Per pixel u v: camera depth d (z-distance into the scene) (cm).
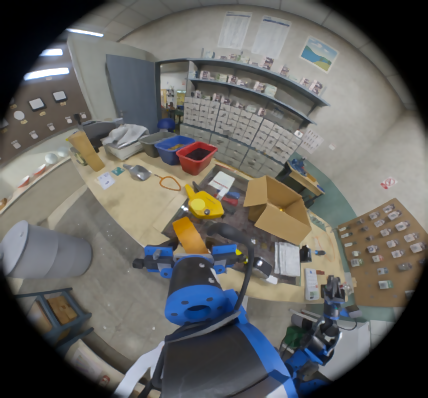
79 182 89.0
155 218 28.9
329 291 12.6
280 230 28.3
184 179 43.5
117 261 65.6
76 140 17.0
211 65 78.9
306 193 174.1
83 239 59.7
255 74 74.7
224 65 74.9
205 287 5.4
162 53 67.3
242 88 90.8
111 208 25.4
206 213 29.7
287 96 79.9
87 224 71.4
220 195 37.9
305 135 104.5
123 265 65.9
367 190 50.9
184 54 69.3
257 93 89.1
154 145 38.6
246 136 139.5
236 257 12.7
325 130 81.6
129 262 70.2
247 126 126.6
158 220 28.8
